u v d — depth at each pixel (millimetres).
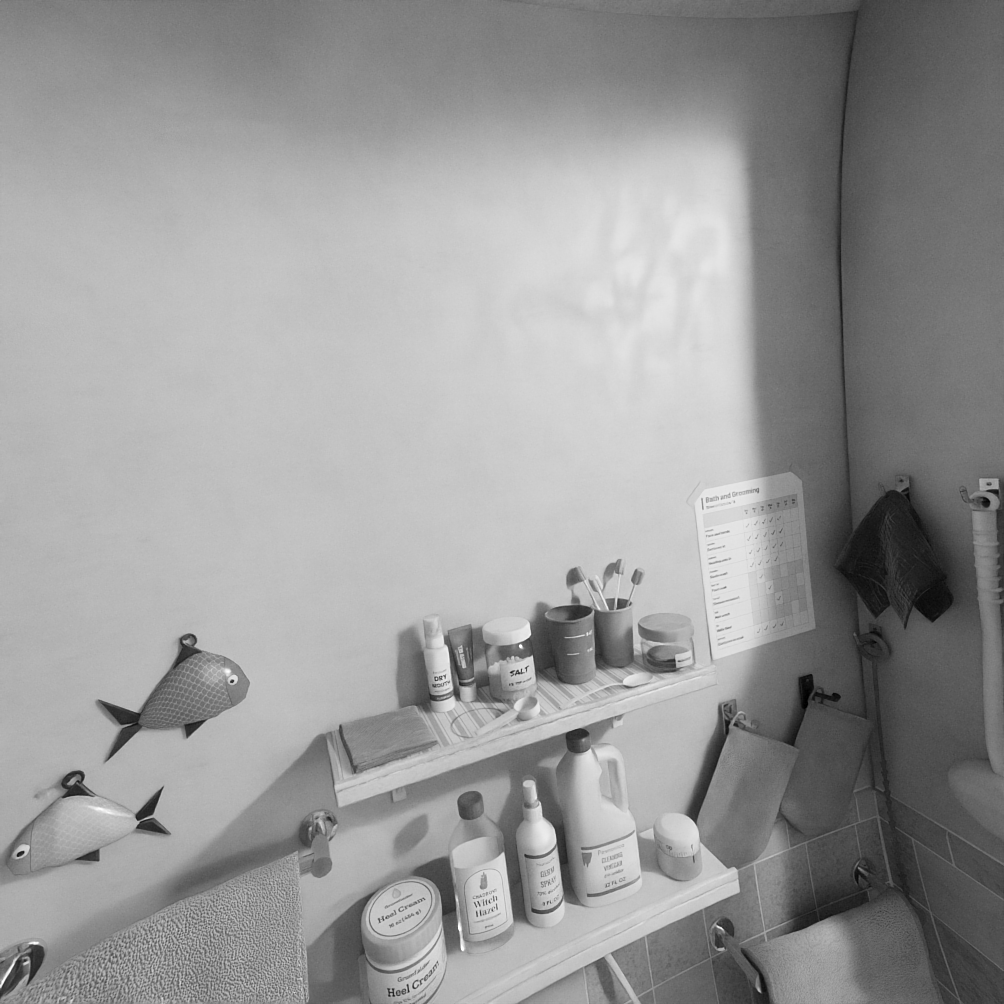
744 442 975
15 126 636
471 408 810
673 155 890
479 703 795
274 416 725
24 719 667
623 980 927
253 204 702
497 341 817
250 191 701
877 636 1038
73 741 682
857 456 1031
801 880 1071
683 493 942
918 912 1046
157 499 690
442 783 836
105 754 693
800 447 1016
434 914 738
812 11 942
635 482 910
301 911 732
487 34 783
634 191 872
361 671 785
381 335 762
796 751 1015
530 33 802
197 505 704
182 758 719
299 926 703
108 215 658
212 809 735
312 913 787
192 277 686
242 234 701
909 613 910
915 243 905
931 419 914
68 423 657
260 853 759
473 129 785
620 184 864
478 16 778
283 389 727
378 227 752
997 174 827
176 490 695
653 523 926
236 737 738
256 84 697
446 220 781
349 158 735
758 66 926
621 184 864
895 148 921
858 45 965
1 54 634
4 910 683
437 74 765
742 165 932
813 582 1047
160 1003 665
